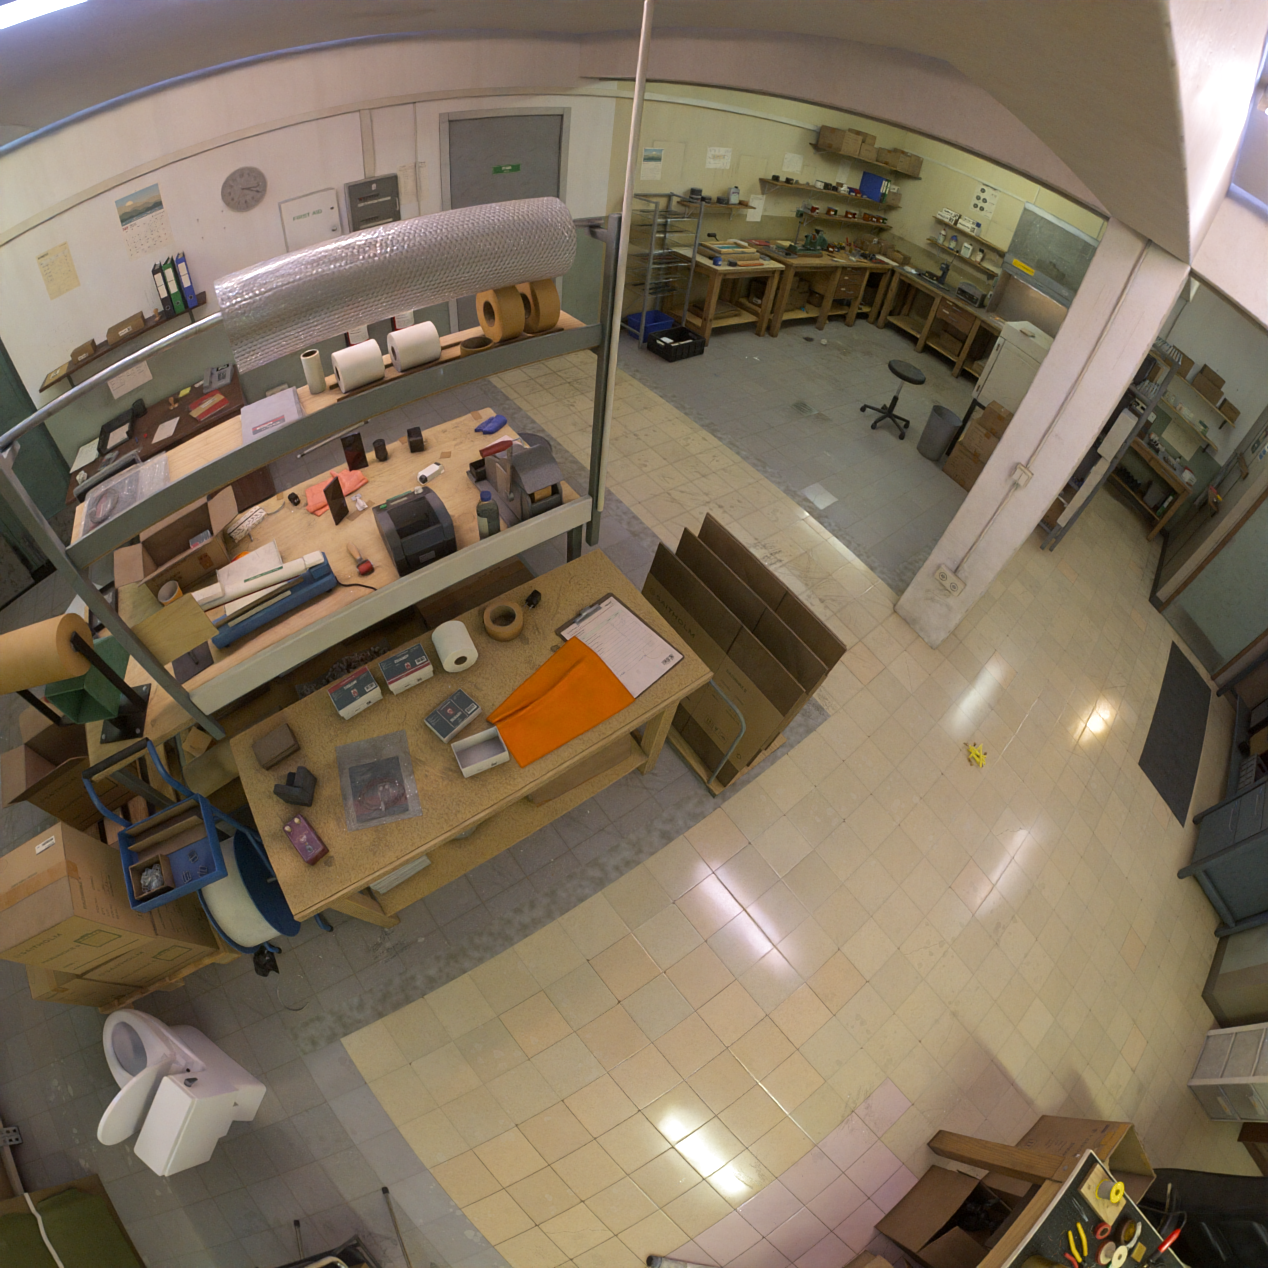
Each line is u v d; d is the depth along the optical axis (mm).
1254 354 2265
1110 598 3260
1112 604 3222
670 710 1809
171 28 594
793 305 4927
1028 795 2288
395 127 2163
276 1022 1497
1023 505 1944
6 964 1211
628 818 2156
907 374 3584
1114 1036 1491
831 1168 1326
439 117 2246
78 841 1015
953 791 2293
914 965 1824
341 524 1744
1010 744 2457
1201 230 589
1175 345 3000
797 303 4984
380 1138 1308
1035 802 2265
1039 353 2820
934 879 2044
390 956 1740
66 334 1737
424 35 1724
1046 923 1892
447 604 2005
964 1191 1011
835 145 3560
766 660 1771
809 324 5218
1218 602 2694
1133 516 4117
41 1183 669
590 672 1590
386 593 1470
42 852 901
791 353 4660
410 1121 1372
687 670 1622
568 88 2442
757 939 1898
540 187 3058
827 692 2562
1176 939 1739
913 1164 1295
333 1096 1373
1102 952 1769
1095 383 1401
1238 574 2451
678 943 1879
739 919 1943
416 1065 1509
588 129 2819
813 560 3055
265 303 773
